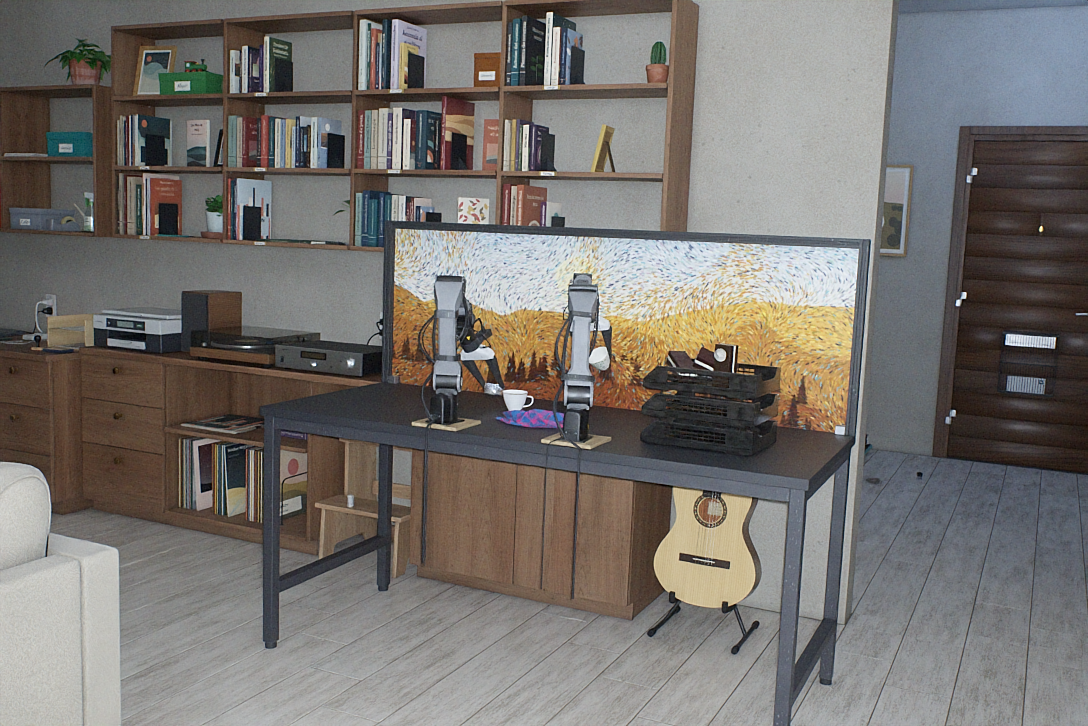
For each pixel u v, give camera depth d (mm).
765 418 2986
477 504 4029
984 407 6948
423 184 4508
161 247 5182
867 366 3845
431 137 4235
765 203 3890
